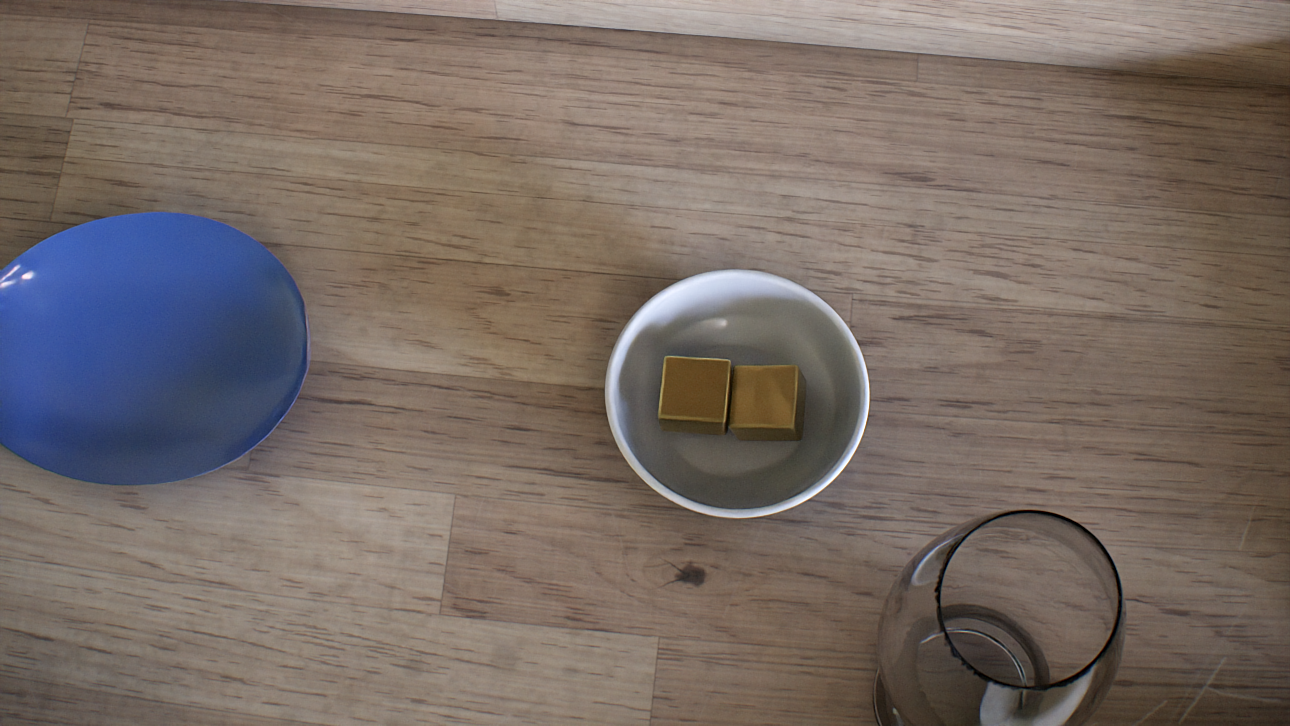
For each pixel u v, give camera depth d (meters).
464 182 0.719
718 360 0.656
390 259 0.707
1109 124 0.722
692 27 0.736
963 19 0.709
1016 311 0.692
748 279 0.669
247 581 0.658
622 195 0.715
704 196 0.714
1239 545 0.651
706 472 0.662
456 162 0.723
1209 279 0.694
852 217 0.709
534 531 0.663
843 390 0.664
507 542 0.662
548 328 0.694
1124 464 0.666
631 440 0.657
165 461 0.668
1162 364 0.681
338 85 0.738
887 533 0.659
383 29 0.747
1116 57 0.721
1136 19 0.695
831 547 0.658
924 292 0.696
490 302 0.699
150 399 0.682
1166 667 0.634
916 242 0.704
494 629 0.649
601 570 0.657
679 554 0.658
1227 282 0.693
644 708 0.636
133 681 0.643
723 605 0.650
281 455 0.677
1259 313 0.688
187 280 0.692
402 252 0.708
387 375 0.689
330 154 0.726
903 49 0.734
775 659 0.642
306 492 0.671
